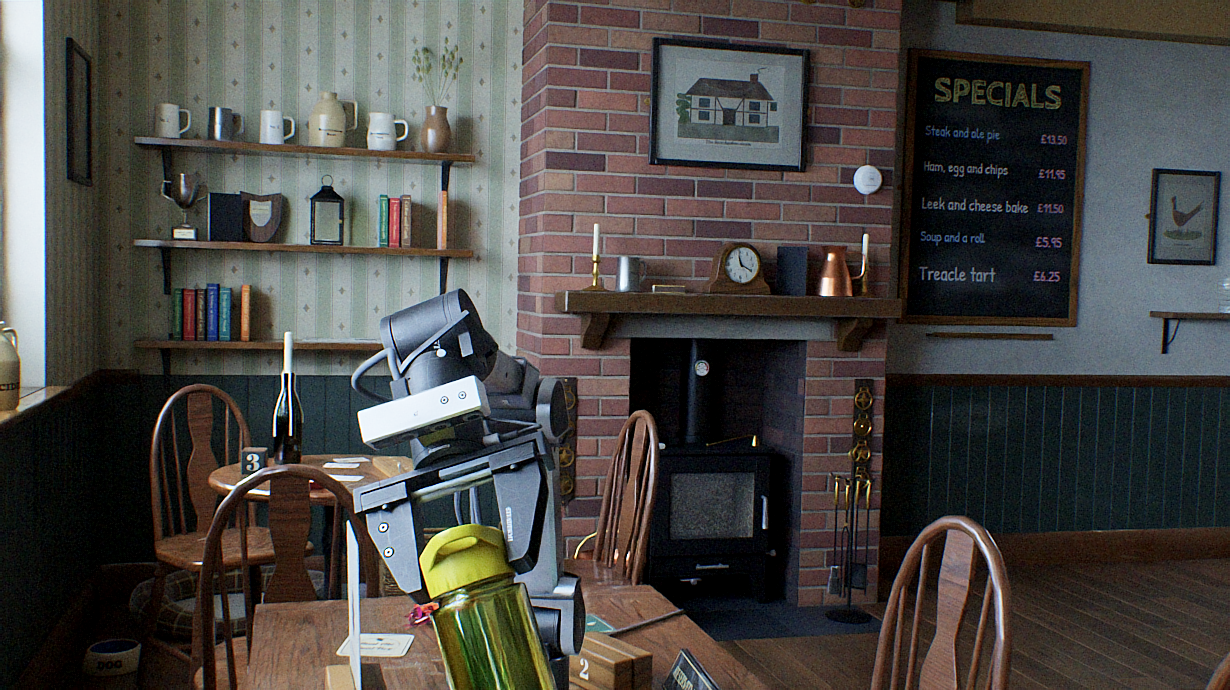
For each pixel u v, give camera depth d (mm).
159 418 3564
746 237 4431
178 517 4444
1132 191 5432
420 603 834
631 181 4302
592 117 4250
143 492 4407
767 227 4450
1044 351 5367
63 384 3683
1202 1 5298
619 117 4275
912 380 5183
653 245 4338
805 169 4476
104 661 3635
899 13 4537
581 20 4217
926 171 5149
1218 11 5322
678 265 4369
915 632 1943
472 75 4623
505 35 4647
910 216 5143
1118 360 5471
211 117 4256
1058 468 5425
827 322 4538
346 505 2217
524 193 4587
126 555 4406
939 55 5117
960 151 5185
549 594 1285
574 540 4331
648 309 4150
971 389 5284
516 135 4683
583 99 4237
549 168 4222
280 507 2202
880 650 2008
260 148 4227
